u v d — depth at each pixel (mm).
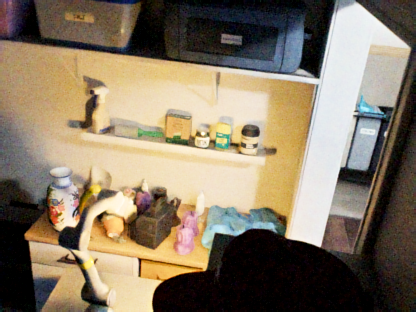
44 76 2129
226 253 545
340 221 4079
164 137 2152
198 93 2061
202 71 1994
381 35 4336
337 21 1555
